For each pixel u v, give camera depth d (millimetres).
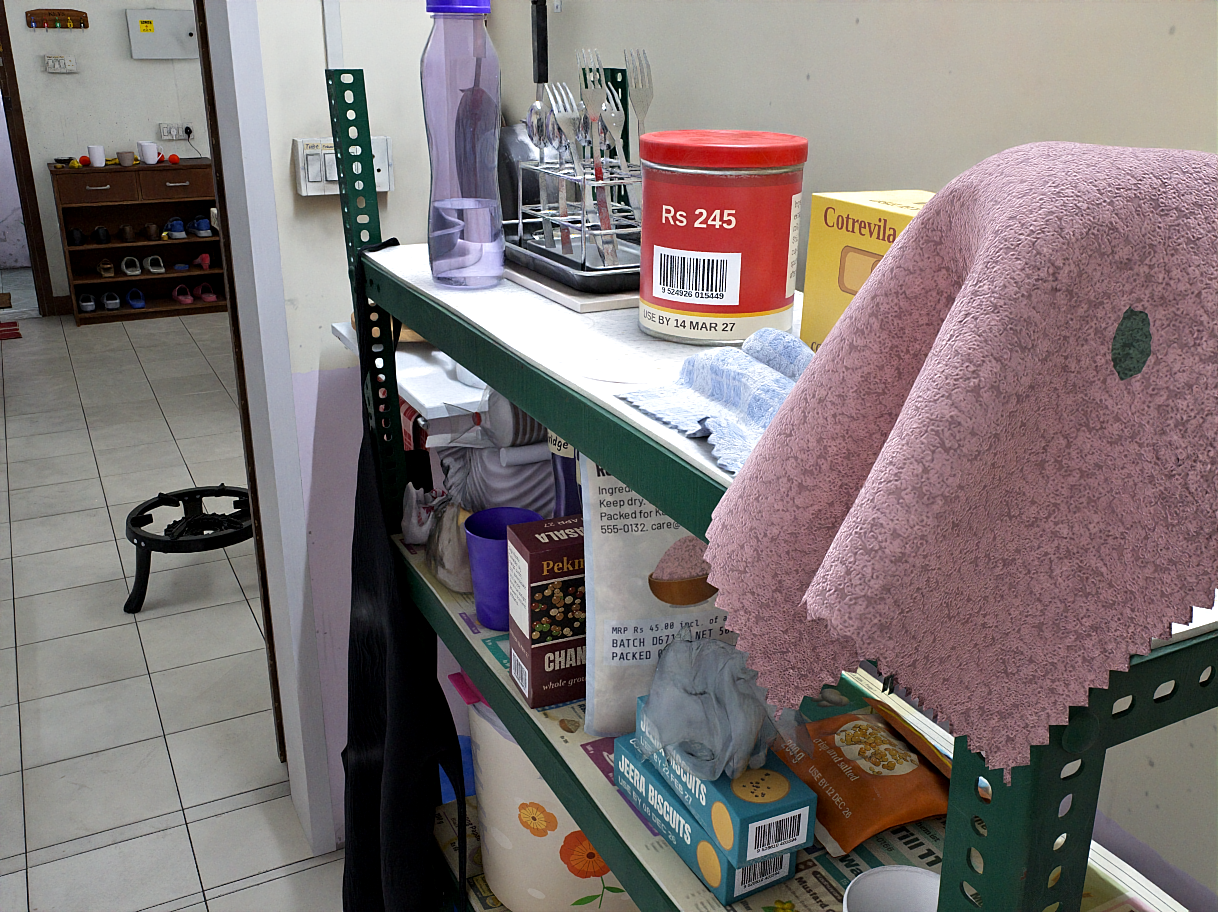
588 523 846
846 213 703
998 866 428
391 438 1232
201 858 2255
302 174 1790
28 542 3608
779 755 868
